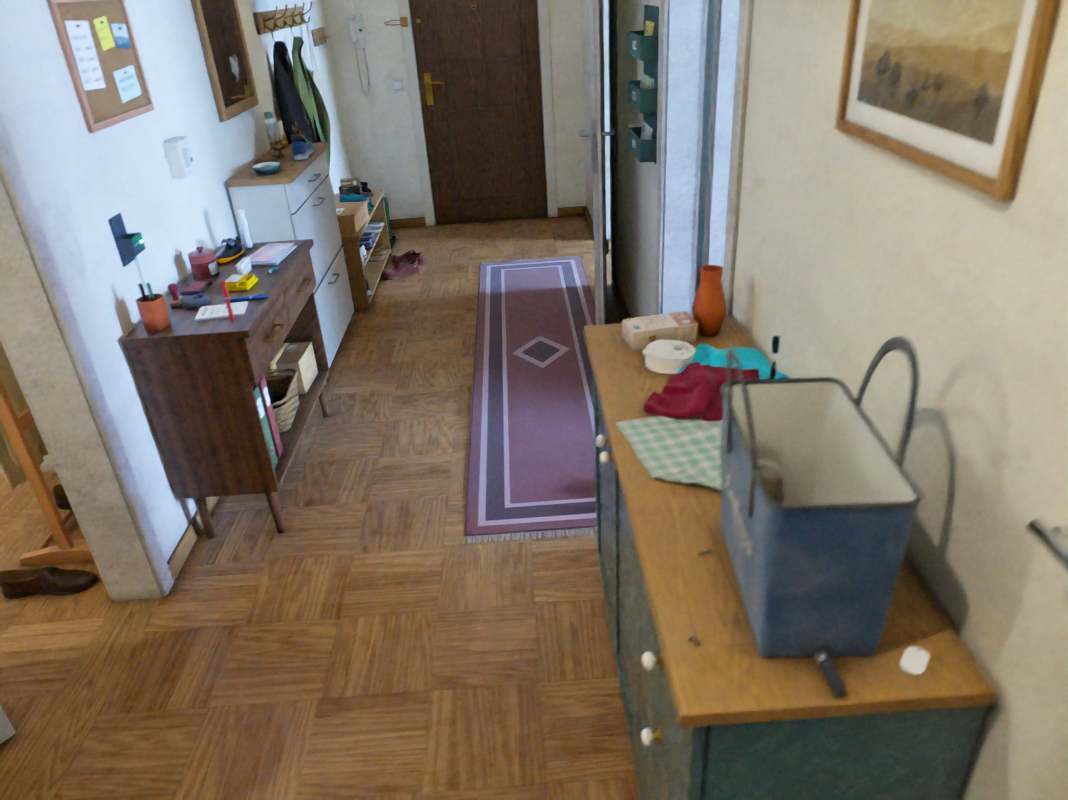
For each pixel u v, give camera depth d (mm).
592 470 2965
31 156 1973
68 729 2053
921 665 1009
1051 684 889
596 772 1850
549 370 3739
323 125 4661
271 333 2603
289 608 2408
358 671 2168
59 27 2114
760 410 1194
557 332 4131
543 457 3066
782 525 914
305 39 4821
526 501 2816
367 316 4512
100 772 1933
